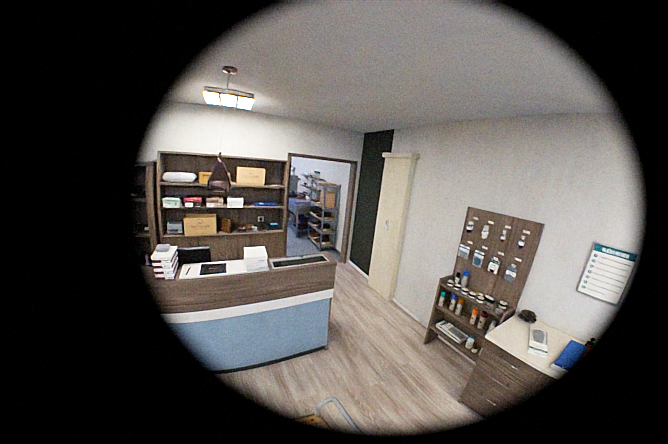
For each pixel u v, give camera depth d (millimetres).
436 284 2519
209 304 1369
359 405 1527
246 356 1625
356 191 4002
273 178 3144
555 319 1527
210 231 2586
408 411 1507
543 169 1638
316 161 5802
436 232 2522
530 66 968
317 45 1035
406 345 2299
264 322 1664
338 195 4678
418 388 1755
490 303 1837
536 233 1663
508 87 1268
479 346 2008
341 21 816
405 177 2814
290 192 6920
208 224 2556
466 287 2145
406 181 2799
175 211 2512
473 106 1740
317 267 1783
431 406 1567
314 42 1005
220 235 2650
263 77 1525
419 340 2397
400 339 2386
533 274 1691
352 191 3942
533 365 1154
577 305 1413
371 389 1702
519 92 1309
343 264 4164
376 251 3352
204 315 1361
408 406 1559
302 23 833
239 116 2705
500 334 1437
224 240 2702
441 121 2385
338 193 4678
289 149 3187
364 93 1757
